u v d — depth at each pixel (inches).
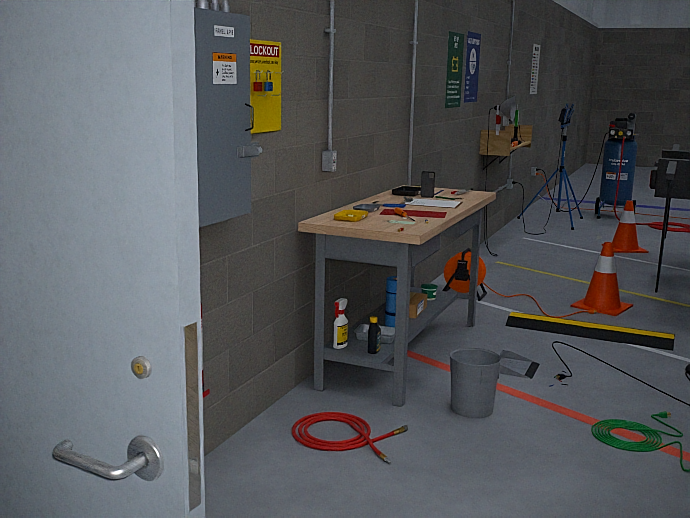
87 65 40.22
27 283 46.08
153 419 42.84
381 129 181.08
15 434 49.59
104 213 41.68
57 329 45.50
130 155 39.91
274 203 136.80
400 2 183.21
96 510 46.91
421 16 198.25
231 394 130.39
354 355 149.09
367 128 173.01
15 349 47.89
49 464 48.39
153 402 42.58
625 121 342.82
